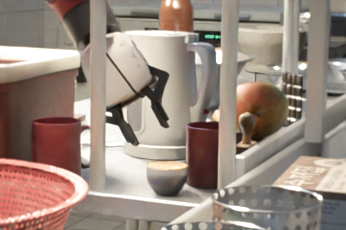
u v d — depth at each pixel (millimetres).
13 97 1640
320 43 1653
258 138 2046
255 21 5144
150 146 1814
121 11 5393
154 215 1523
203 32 5221
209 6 5548
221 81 1463
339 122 2050
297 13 2613
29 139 1707
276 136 1623
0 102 1618
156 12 5270
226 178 1479
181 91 1805
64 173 1417
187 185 1618
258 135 2013
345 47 3559
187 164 1615
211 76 1794
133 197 1534
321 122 1672
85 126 1665
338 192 1205
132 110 1830
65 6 1608
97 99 1542
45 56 1881
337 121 2032
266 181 1489
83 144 1929
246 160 1462
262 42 3114
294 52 2628
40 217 1190
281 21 3572
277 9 5320
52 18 6402
